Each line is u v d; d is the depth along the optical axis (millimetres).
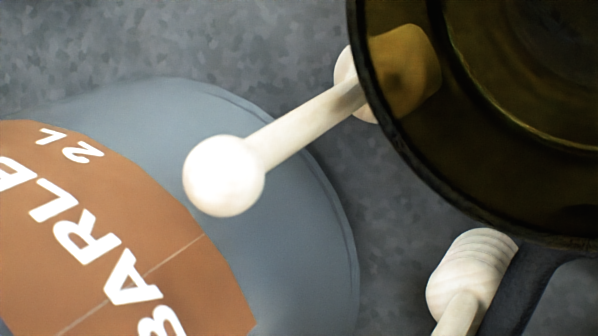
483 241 229
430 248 245
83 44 269
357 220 250
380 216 248
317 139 249
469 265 214
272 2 244
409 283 249
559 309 235
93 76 271
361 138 244
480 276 213
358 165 246
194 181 137
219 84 256
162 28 258
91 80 271
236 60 252
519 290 197
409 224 245
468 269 214
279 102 250
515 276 198
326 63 243
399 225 246
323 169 250
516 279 197
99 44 267
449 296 217
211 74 256
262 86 251
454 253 223
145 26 260
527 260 196
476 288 214
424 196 242
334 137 247
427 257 245
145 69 264
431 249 244
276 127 158
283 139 156
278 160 154
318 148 250
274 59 248
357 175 247
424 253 246
